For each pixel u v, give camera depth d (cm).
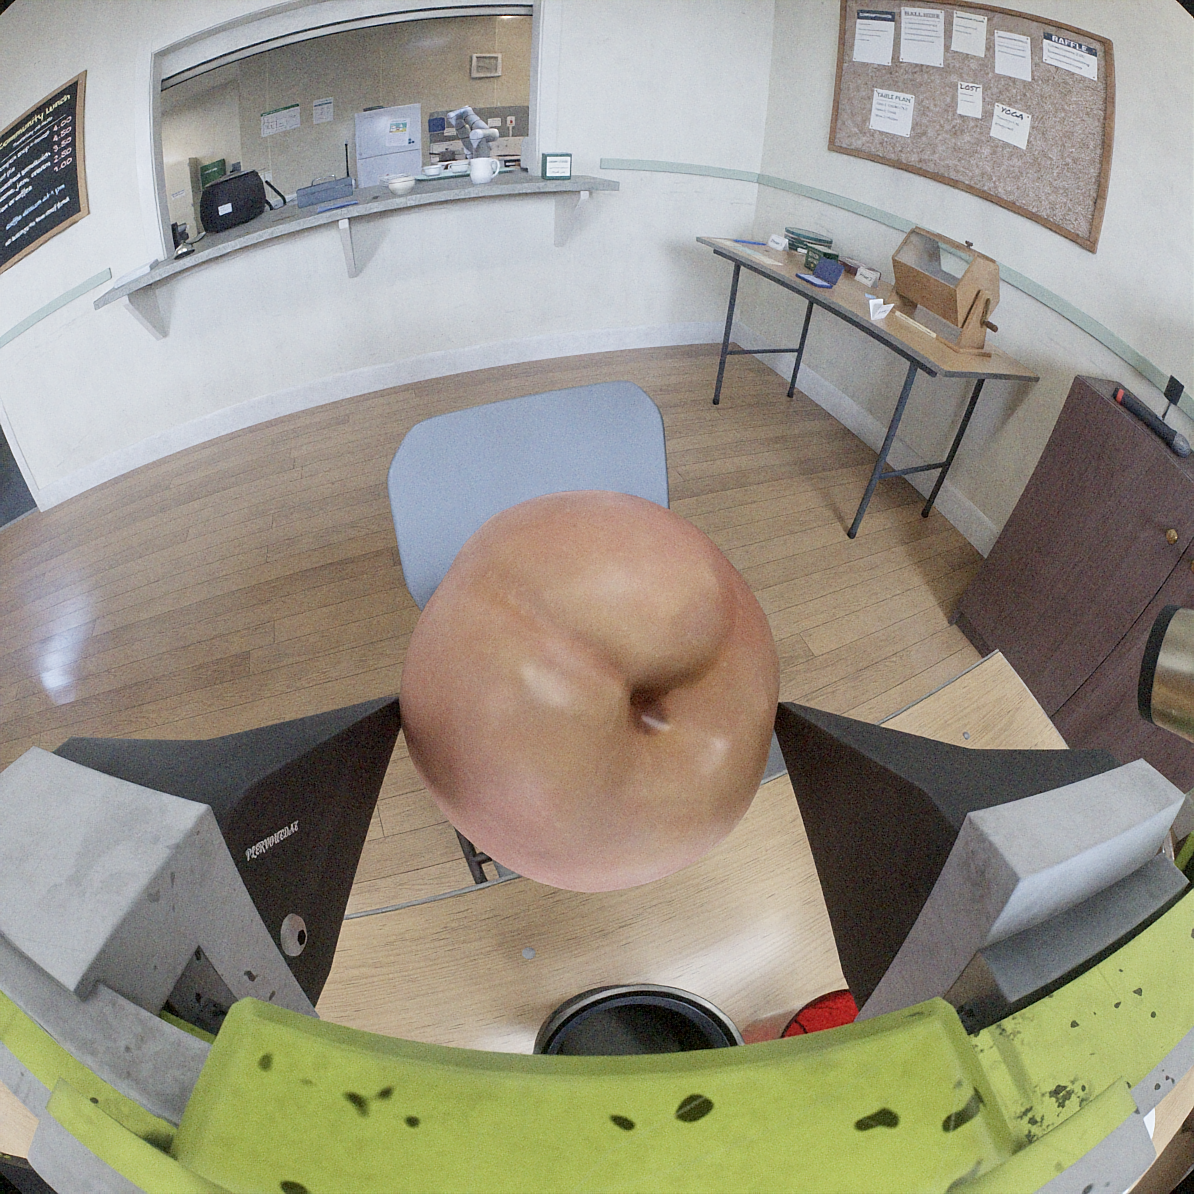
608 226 209.9
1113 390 83.6
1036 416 130.6
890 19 89.8
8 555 149.9
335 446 194.6
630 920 30.8
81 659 119.6
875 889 5.9
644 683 8.8
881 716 123.6
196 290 155.8
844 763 7.4
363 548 156.5
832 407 224.6
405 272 193.9
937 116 106.6
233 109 393.6
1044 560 105.3
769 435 208.7
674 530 9.5
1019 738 39.2
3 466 211.1
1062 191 81.6
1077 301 98.5
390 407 214.7
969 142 102.3
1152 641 17.9
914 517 179.2
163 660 123.7
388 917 29.7
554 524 9.1
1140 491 73.2
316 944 5.8
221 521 164.3
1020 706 41.6
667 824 8.2
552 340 242.3
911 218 145.0
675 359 253.8
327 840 6.8
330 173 400.8
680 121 177.6
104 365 152.0
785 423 216.7
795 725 9.6
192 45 75.3
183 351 170.6
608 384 67.1
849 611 146.9
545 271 217.0
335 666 127.9
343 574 149.0
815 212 187.8
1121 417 73.1
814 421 220.6
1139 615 84.5
